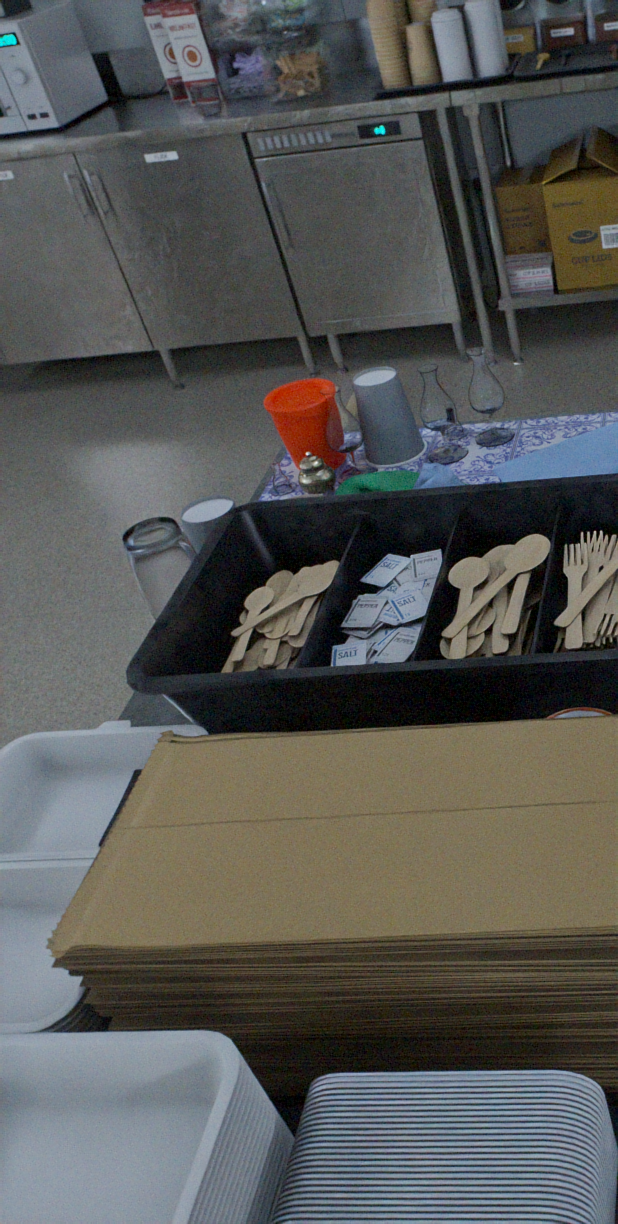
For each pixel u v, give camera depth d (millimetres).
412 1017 677
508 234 3853
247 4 3563
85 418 4008
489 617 1006
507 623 987
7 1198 576
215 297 3809
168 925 647
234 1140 574
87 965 660
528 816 681
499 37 3354
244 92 3721
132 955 653
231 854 686
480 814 687
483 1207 556
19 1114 613
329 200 3549
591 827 668
